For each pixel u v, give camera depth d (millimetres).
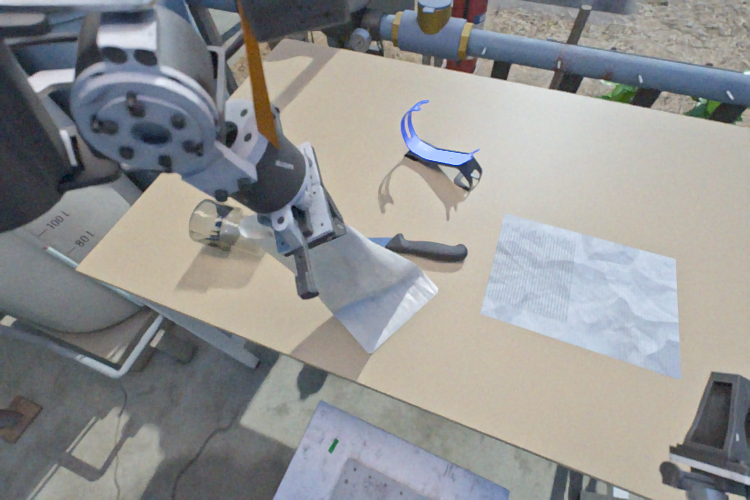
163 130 168
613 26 2429
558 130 788
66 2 125
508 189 707
